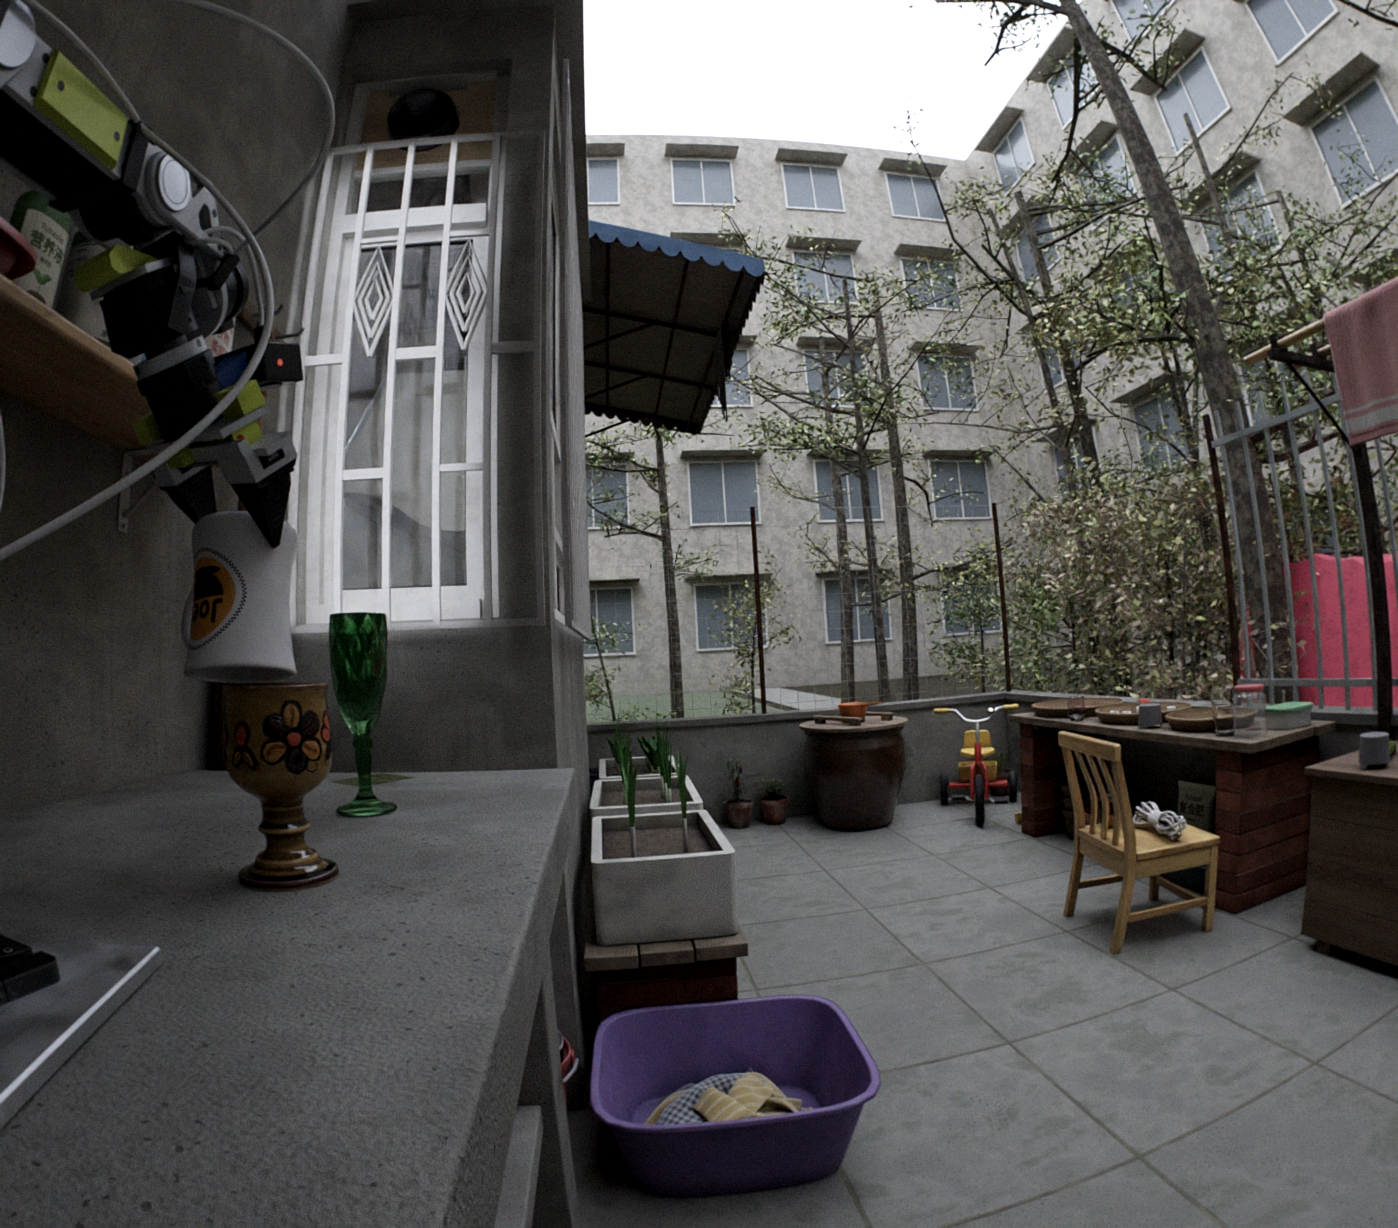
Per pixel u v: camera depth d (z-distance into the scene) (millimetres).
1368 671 2960
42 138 269
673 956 1385
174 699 904
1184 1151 838
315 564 1373
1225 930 1646
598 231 2807
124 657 789
